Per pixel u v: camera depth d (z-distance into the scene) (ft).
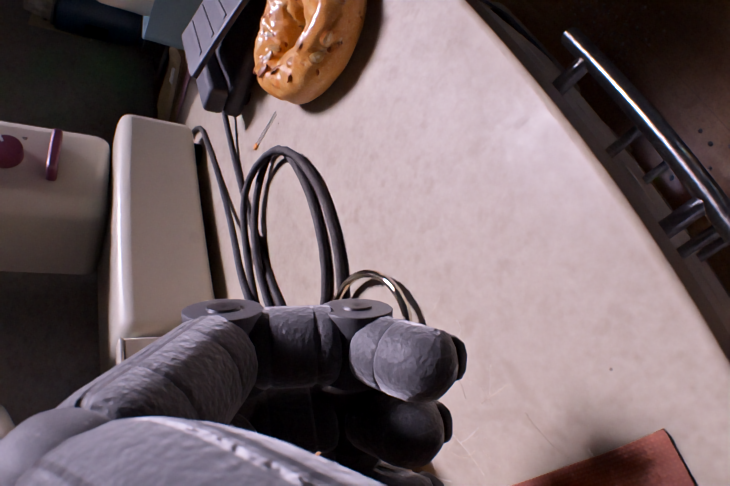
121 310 0.808
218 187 1.096
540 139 0.383
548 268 0.368
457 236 0.457
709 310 0.302
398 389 0.225
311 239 0.697
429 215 0.492
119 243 0.891
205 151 1.225
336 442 0.275
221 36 0.815
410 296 0.507
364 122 0.606
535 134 0.388
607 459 0.295
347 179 0.628
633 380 0.297
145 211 0.968
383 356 0.231
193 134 1.334
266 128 0.878
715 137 2.359
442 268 0.470
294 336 0.244
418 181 0.510
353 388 0.255
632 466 0.278
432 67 0.503
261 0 0.832
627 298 0.309
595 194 0.337
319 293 0.666
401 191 0.533
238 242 0.883
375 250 0.565
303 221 0.722
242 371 0.209
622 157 1.185
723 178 2.314
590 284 0.335
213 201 1.121
